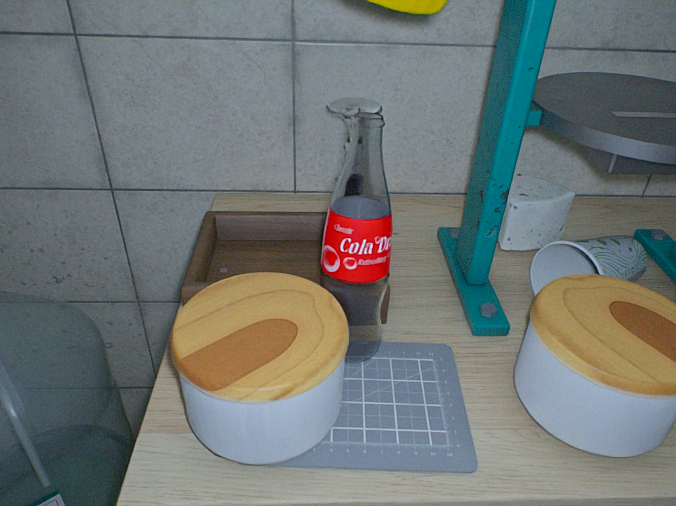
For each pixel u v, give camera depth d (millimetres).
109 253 780
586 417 371
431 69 645
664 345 369
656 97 490
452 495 372
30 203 727
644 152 402
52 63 623
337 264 417
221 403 333
